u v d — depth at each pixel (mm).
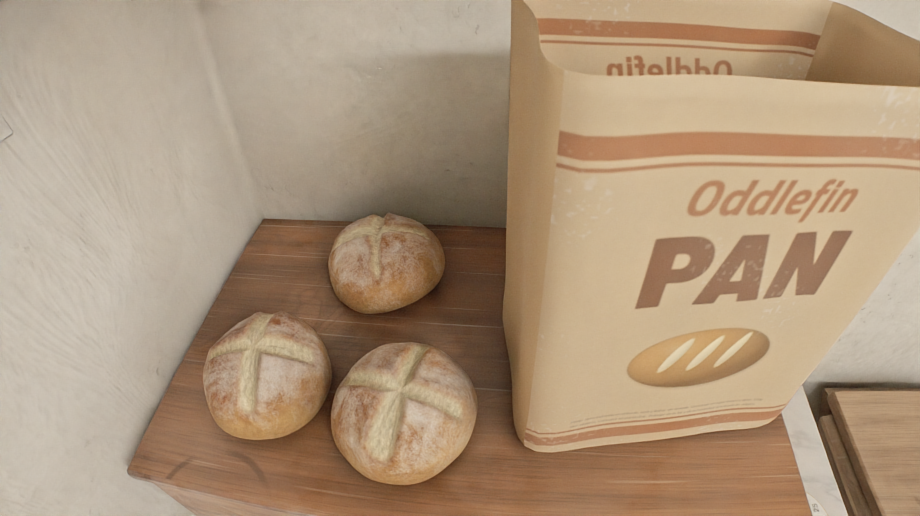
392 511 271
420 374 283
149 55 305
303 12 345
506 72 368
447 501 276
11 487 214
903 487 453
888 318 513
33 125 222
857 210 172
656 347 227
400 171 442
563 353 220
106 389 283
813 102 139
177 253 361
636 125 143
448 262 425
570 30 236
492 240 444
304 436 306
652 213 169
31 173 223
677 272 192
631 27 234
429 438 265
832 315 216
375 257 365
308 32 357
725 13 227
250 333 307
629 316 208
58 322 245
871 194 167
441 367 295
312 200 474
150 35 303
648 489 276
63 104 239
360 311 372
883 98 138
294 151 436
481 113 395
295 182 461
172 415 314
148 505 317
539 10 230
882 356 564
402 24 348
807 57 243
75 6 238
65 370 250
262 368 288
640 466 287
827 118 143
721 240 180
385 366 286
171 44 327
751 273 194
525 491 279
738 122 145
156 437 300
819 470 480
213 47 368
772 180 161
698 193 164
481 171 434
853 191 166
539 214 177
